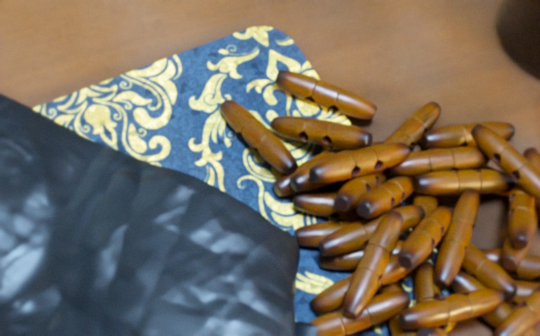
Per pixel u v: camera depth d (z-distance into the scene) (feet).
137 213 1.312
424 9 1.644
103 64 1.495
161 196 1.321
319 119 1.421
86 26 1.525
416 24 1.625
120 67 1.497
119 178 1.355
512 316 1.317
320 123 1.411
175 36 1.540
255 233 1.298
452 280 1.338
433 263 1.397
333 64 1.559
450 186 1.403
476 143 1.439
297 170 1.400
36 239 1.316
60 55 1.492
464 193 1.403
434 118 1.506
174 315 1.236
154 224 1.298
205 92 1.481
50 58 1.486
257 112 1.477
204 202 1.310
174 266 1.266
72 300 1.264
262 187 1.416
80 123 1.423
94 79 1.479
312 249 1.380
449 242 1.353
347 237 1.324
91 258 1.285
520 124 1.557
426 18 1.635
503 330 1.306
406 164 1.418
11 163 1.363
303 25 1.588
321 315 1.333
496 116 1.557
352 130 1.388
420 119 1.489
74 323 1.252
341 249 1.324
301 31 1.581
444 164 1.426
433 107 1.512
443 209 1.372
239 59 1.519
